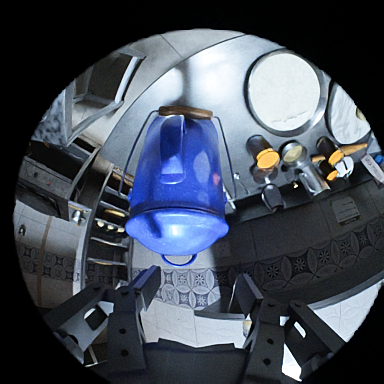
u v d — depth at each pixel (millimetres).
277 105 153
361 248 219
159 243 122
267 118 189
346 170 230
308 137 220
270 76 93
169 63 315
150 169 124
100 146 804
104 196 1085
